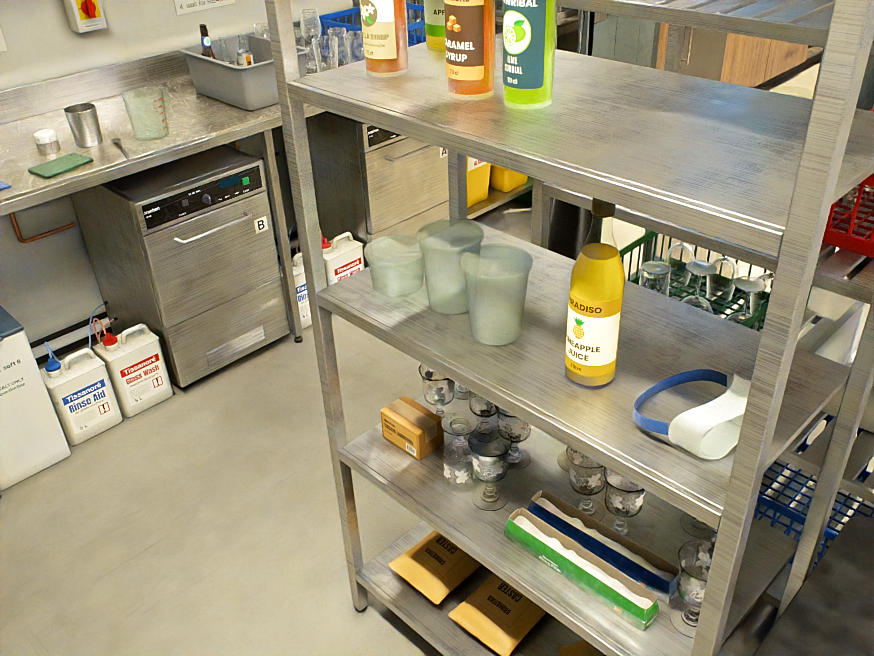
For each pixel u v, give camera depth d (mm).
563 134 1064
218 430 2690
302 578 2162
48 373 2549
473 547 1511
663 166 961
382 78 1310
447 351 1352
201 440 2650
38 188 2176
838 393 1652
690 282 2166
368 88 1267
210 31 3053
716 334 1365
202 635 2024
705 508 1040
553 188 1763
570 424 1184
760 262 1479
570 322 1215
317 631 2021
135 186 2554
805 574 1479
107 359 2632
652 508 1576
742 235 840
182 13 2946
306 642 1996
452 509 1593
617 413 1201
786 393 1226
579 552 1455
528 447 1736
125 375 2684
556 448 1731
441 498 1619
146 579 2178
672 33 1963
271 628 2034
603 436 1159
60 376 2562
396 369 2942
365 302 1495
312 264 1503
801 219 787
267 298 2956
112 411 2699
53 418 2515
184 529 2325
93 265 2969
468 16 1132
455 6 1131
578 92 1211
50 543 2299
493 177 3745
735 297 2086
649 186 914
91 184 2276
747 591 1405
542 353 1338
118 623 2063
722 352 1321
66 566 2226
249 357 3041
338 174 3205
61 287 3005
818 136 742
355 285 1549
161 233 2542
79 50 2742
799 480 2094
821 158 749
